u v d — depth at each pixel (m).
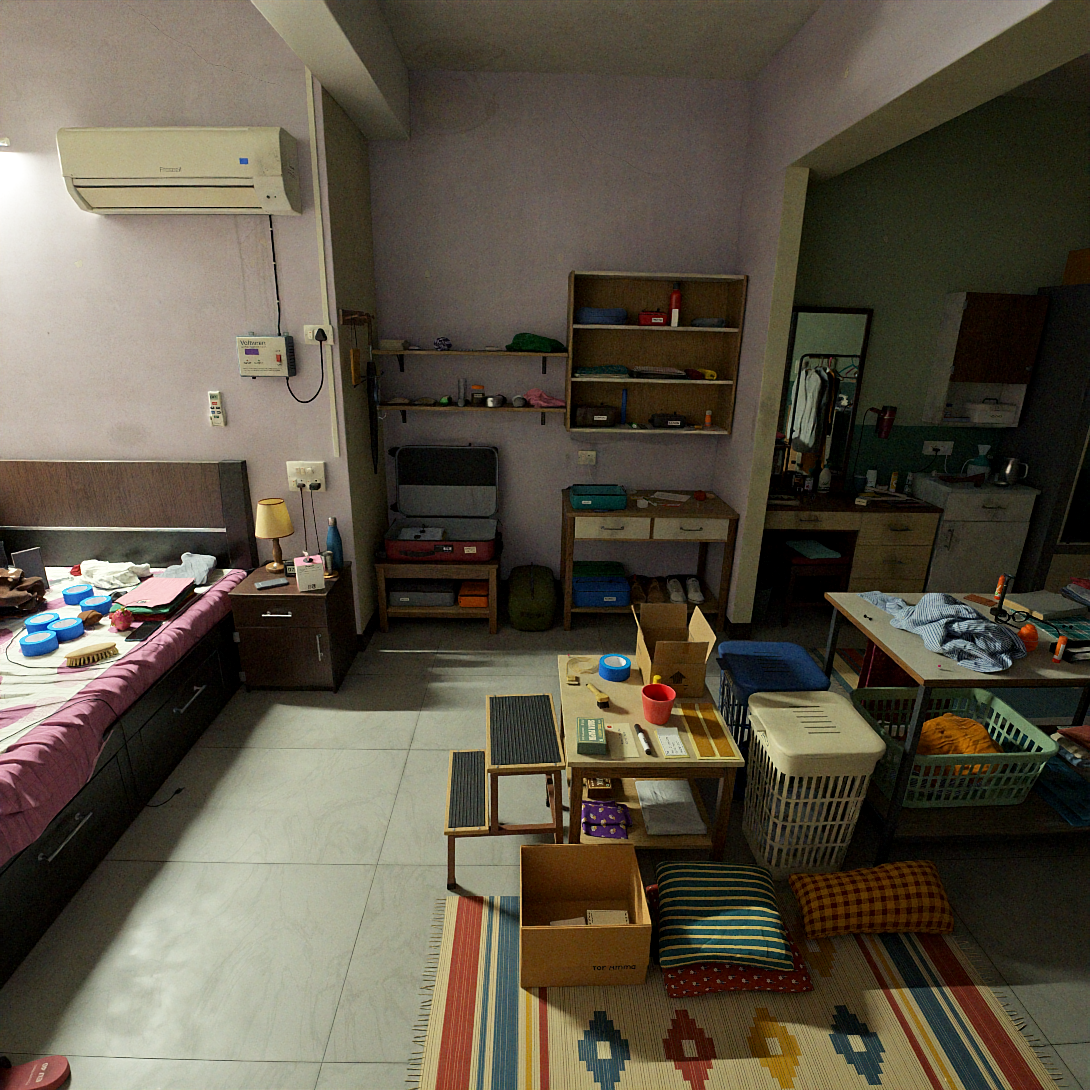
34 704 1.969
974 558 3.670
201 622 2.667
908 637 2.005
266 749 2.570
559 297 3.586
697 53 2.953
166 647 2.403
